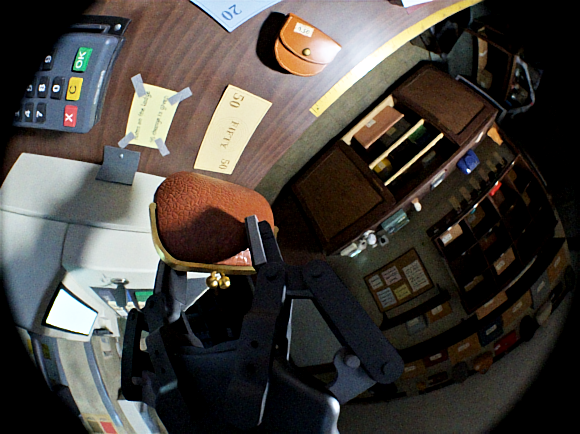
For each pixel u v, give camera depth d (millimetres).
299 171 1730
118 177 145
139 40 52
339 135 1484
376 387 1004
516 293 370
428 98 849
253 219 96
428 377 754
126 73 74
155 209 83
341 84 201
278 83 176
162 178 207
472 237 753
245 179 306
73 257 68
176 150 195
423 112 892
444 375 639
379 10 84
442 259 992
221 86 152
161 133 162
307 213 1562
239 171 283
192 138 193
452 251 982
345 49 148
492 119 492
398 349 1108
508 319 344
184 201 92
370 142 1283
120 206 136
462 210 942
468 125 648
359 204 1250
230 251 99
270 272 68
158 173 207
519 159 399
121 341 583
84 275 81
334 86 201
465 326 658
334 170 1427
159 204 84
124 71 70
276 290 64
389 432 445
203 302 5203
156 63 88
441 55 501
